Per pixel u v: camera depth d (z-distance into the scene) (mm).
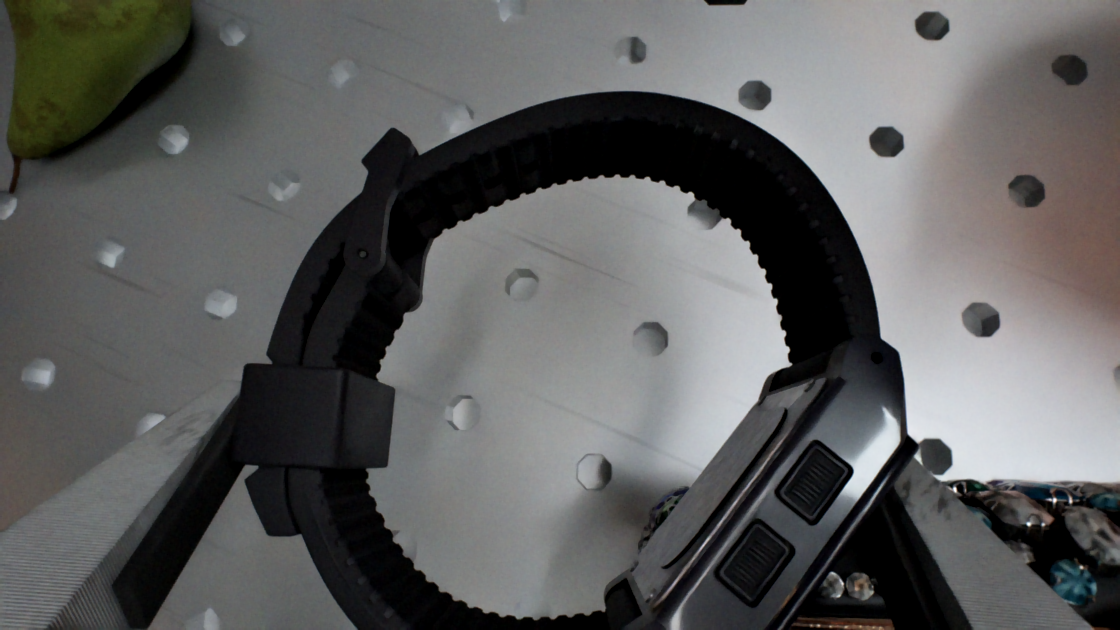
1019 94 258
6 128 284
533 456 244
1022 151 253
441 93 274
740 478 84
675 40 272
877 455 79
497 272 258
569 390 248
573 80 271
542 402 247
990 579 73
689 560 79
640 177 114
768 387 113
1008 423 235
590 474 253
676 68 269
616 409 245
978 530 79
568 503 240
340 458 87
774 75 266
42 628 61
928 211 251
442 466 245
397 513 243
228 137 277
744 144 94
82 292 268
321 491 88
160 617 242
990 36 263
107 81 254
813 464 79
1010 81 259
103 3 236
